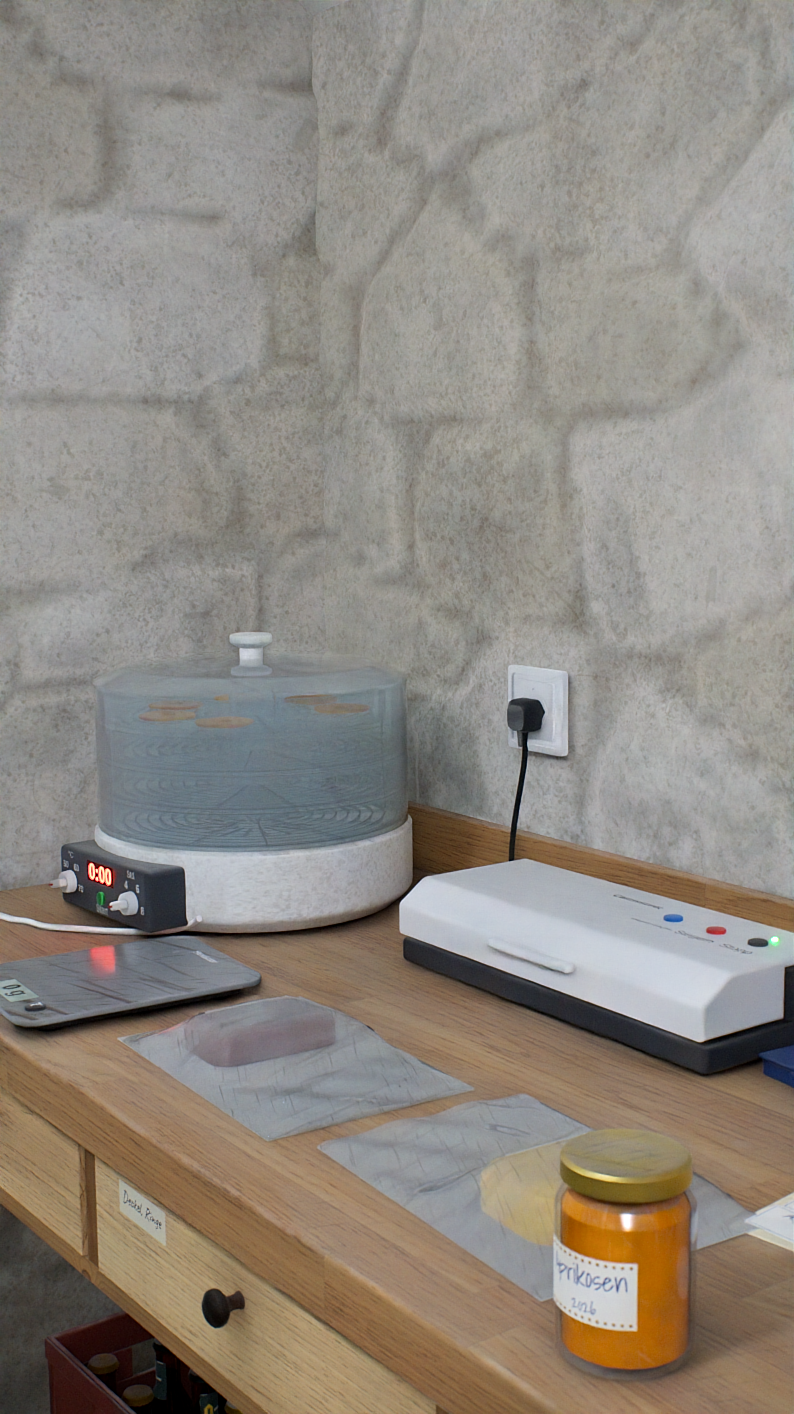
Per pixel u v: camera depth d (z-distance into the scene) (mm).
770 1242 979
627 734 1654
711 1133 1140
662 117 1542
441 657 1885
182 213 1910
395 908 1735
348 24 1921
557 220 1669
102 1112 1203
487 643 1826
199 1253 1201
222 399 1961
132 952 1521
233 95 1927
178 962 1488
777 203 1437
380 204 1911
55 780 1882
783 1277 936
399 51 1860
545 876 1537
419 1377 902
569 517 1701
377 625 1979
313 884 1618
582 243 1651
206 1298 1142
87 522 1872
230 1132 1150
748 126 1470
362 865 1649
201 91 1907
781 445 1463
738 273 1479
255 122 1942
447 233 1808
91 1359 1761
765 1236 984
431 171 1834
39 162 1801
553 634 1731
